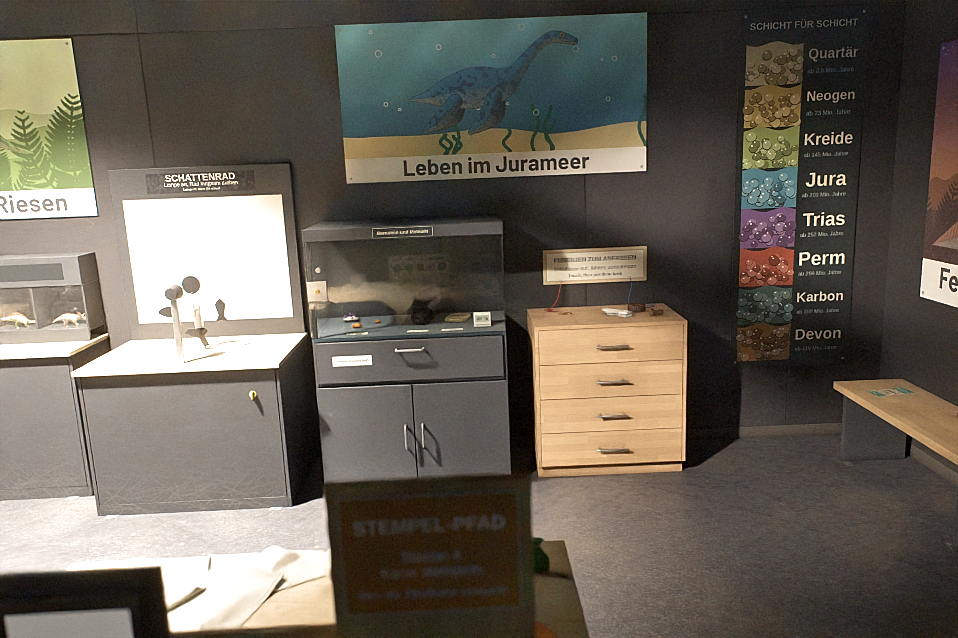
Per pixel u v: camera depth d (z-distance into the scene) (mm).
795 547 3376
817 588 3060
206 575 1928
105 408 3851
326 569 1825
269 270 4371
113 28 4126
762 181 4344
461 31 4151
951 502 3739
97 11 4107
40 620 1201
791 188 4355
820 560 3264
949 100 3825
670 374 4054
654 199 4362
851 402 4189
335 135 4259
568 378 4049
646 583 3140
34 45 4130
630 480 4127
